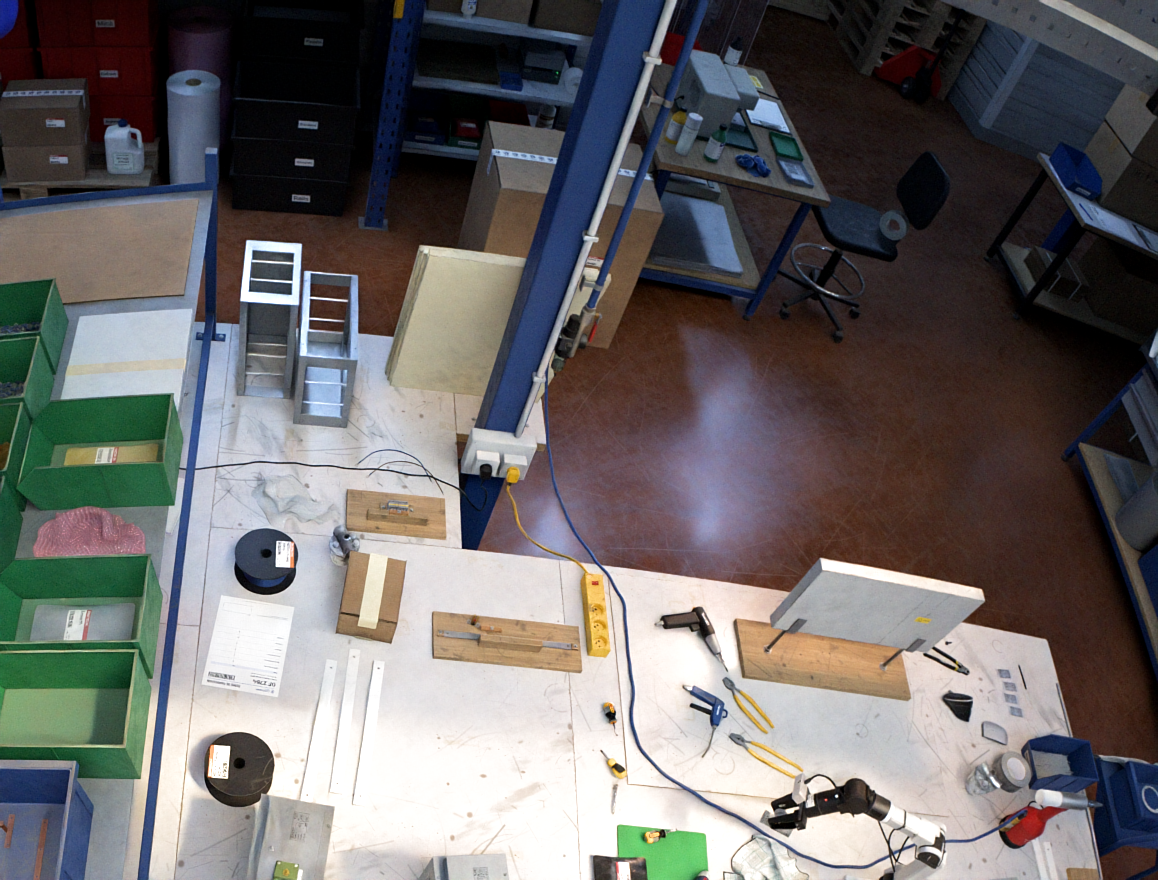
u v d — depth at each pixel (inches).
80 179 179.11
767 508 159.19
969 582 155.42
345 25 157.39
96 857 75.95
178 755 105.09
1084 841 102.39
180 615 110.96
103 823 76.85
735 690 108.25
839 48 228.21
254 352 125.31
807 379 171.27
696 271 170.22
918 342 177.78
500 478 119.70
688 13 189.66
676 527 157.02
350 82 166.98
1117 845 100.98
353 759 105.05
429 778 104.36
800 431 166.12
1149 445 141.70
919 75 210.85
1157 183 143.68
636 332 173.53
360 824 102.56
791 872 100.63
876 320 179.34
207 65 170.10
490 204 148.32
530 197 142.61
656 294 177.88
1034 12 50.26
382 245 180.35
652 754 105.31
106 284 98.73
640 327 174.09
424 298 102.44
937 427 168.79
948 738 106.91
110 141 172.55
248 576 111.76
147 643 78.44
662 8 61.27
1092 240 201.80
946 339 178.94
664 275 170.47
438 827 102.49
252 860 88.51
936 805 103.57
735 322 176.07
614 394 167.34
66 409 86.55
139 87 171.63
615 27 63.80
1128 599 156.13
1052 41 51.91
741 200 191.91
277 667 108.71
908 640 101.61
